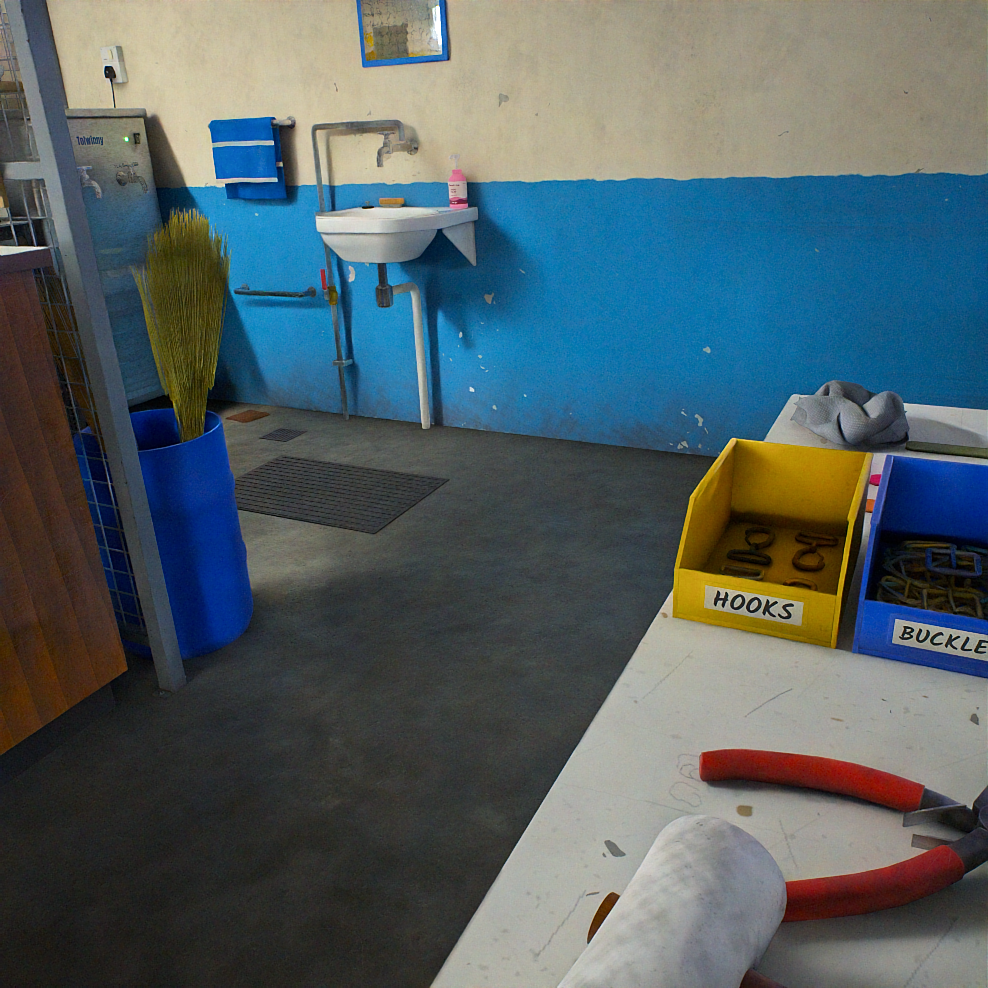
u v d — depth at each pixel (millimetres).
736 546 688
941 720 489
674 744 480
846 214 2561
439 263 3205
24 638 1567
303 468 3074
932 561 628
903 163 2452
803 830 419
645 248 2855
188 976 1231
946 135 2385
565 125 2824
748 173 2637
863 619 543
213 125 3308
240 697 1839
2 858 1451
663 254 2836
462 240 3027
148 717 1789
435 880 1369
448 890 1350
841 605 555
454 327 3274
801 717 497
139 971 1242
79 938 1298
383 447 3254
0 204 1544
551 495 2764
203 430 1874
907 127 2417
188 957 1259
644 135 2729
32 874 1416
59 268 1568
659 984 288
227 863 1419
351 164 3216
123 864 1427
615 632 2009
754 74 2535
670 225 2793
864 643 548
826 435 886
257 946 1271
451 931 1280
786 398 2831
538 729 1699
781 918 343
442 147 3036
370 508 2722
